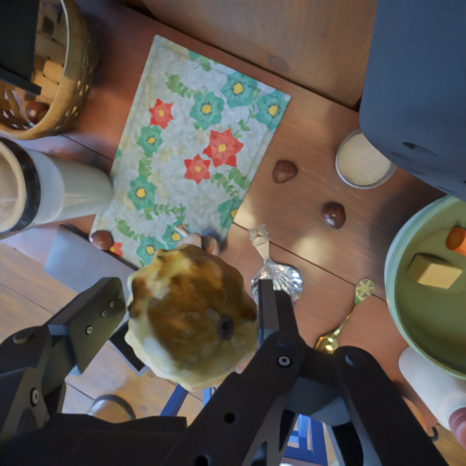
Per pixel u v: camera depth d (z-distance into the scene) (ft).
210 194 1.187
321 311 1.201
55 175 0.982
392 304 0.821
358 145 0.967
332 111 1.051
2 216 0.858
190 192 1.203
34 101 1.219
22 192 0.831
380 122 0.210
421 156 0.251
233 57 1.084
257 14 0.732
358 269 1.138
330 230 1.132
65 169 1.009
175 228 1.210
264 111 1.085
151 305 0.350
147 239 1.285
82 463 0.165
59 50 1.203
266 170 1.138
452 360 0.867
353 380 0.215
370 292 1.130
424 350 0.853
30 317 4.697
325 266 1.162
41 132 1.127
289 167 1.059
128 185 1.254
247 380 0.199
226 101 1.106
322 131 1.071
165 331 0.333
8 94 1.267
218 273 0.382
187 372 0.333
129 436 0.180
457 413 0.851
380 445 0.169
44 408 0.234
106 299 0.369
